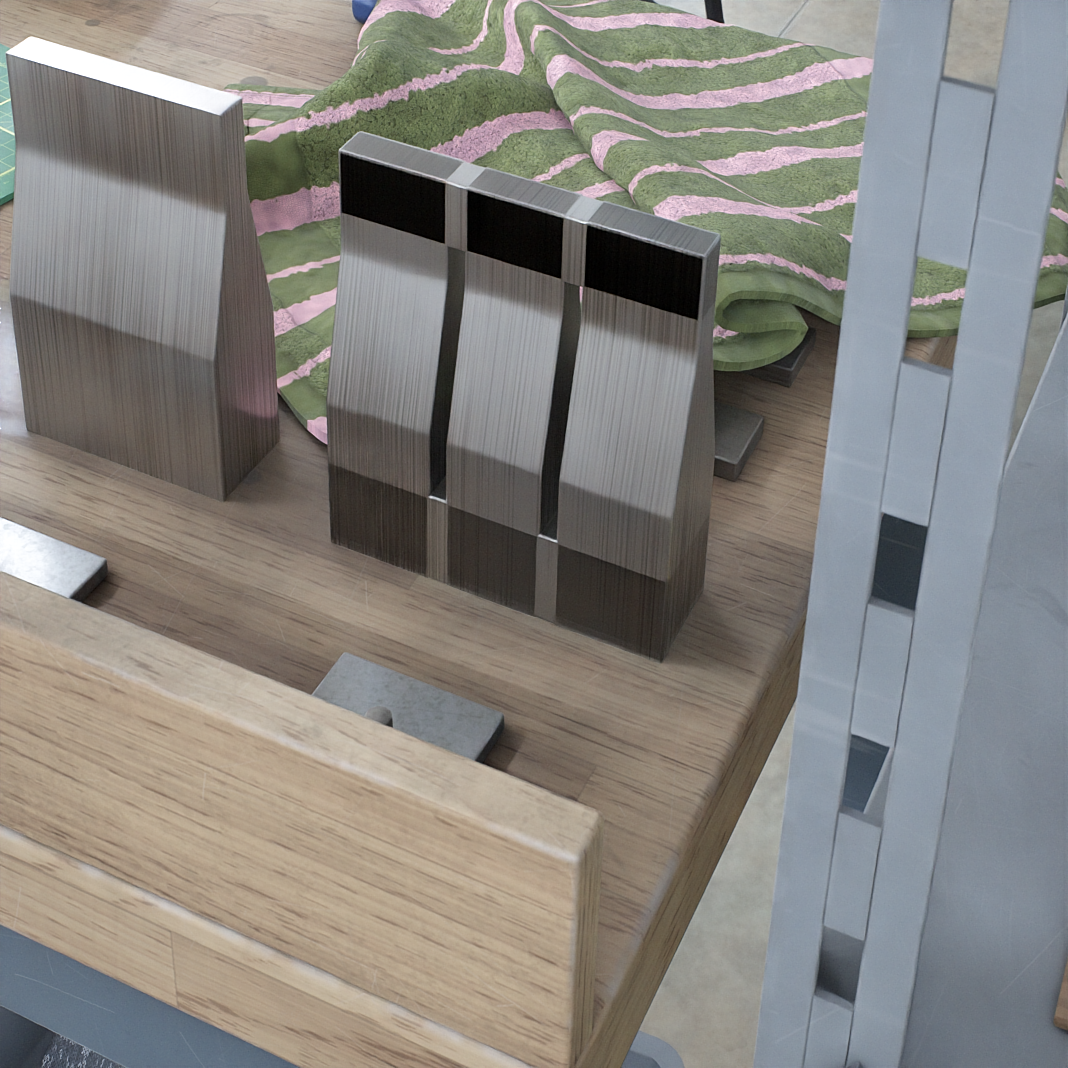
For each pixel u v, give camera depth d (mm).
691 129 906
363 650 641
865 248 365
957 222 354
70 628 531
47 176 680
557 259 603
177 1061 605
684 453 607
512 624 654
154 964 572
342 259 639
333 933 528
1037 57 334
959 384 369
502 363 624
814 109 945
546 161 863
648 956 567
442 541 660
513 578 653
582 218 594
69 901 577
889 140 353
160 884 553
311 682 628
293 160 833
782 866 445
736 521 702
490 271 616
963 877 517
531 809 486
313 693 615
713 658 645
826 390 768
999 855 524
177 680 517
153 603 655
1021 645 590
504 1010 511
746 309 752
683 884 588
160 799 535
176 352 675
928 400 373
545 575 646
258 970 551
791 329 756
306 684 627
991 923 506
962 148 347
